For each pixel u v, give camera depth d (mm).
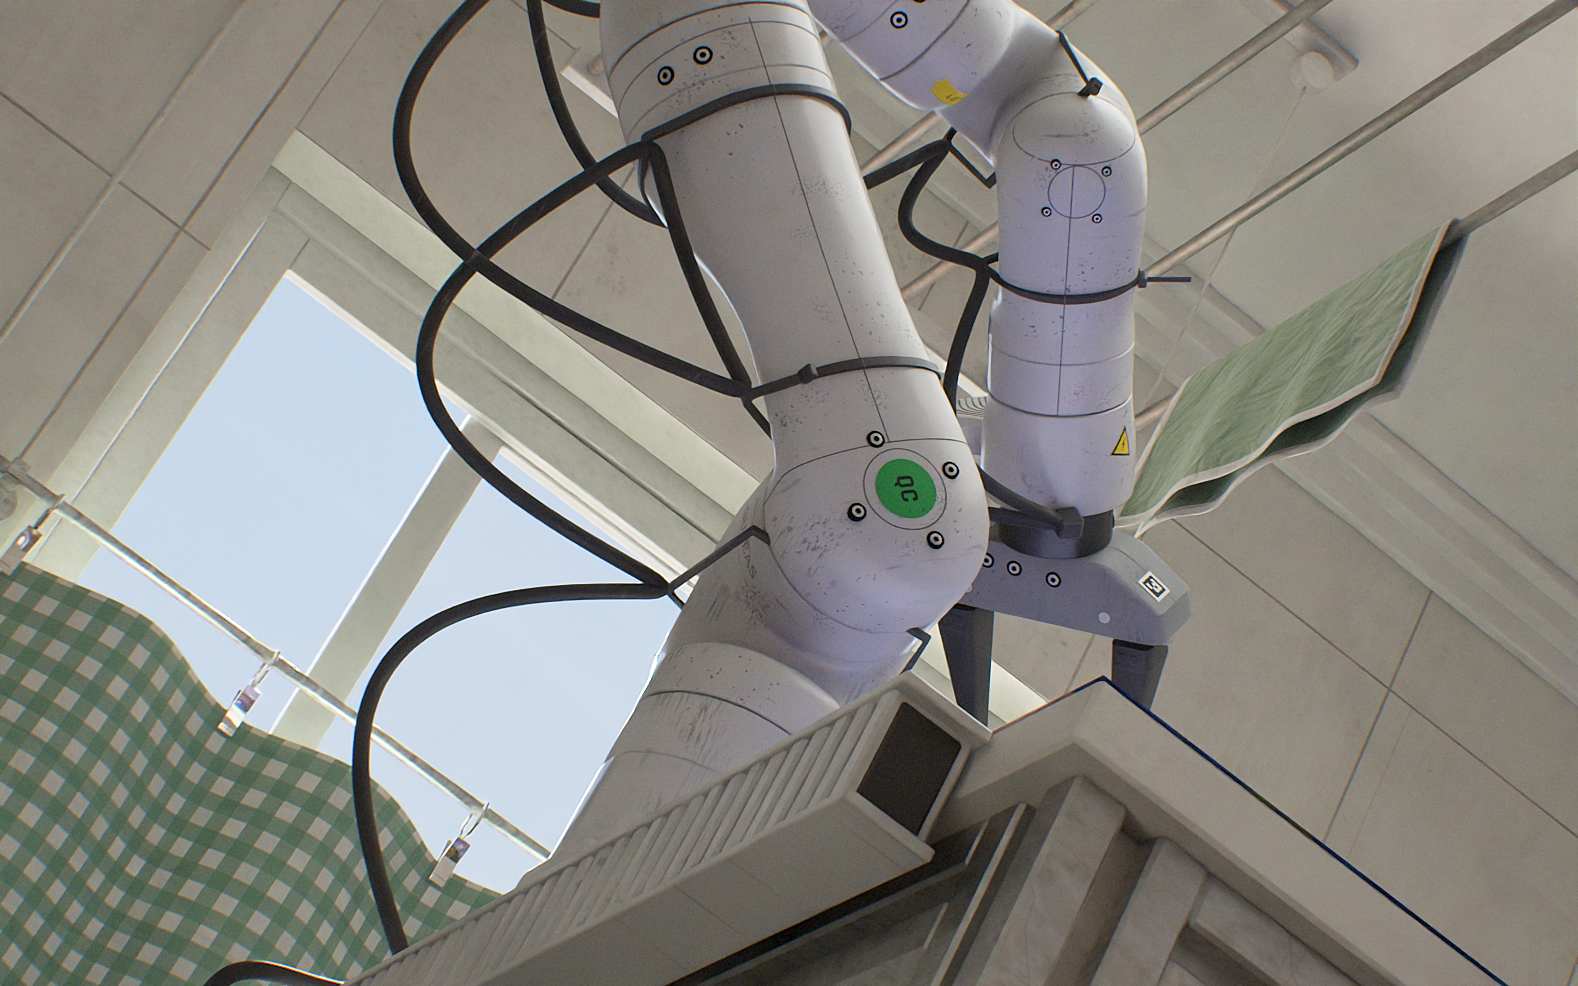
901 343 1554
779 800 1049
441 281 3400
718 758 1458
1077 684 3531
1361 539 3755
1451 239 2779
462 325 3415
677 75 1584
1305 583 3703
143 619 2969
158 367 3255
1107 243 1770
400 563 3338
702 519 3474
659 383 3411
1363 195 3487
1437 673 3748
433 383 1520
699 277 1548
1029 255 1775
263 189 3360
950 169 3630
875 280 1564
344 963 3034
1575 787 3789
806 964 1075
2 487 3030
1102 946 982
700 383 1526
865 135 3605
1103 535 1861
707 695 1478
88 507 3186
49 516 3013
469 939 1240
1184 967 988
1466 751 3735
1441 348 3605
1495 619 3786
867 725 1026
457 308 3418
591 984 1155
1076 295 1785
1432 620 3767
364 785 1445
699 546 3468
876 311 1555
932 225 3619
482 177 3389
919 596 1510
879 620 1522
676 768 1456
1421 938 1014
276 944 2959
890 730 1020
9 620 2971
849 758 1027
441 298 1525
